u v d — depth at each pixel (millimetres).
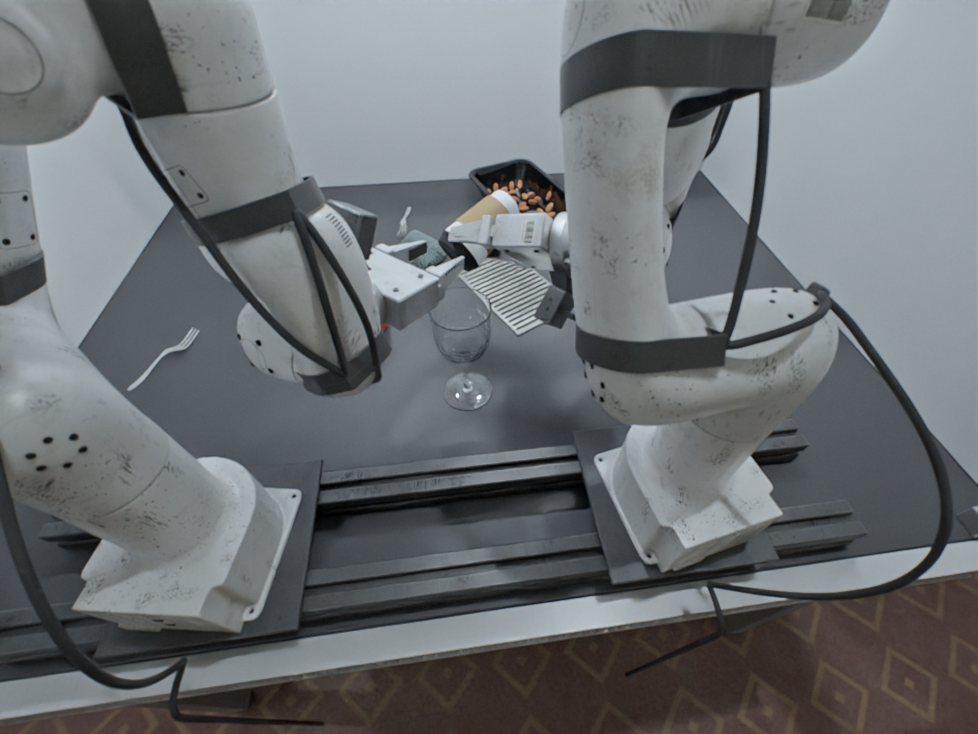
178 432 597
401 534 510
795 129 783
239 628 404
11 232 291
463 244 551
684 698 1010
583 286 262
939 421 590
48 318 313
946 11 537
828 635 1093
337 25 803
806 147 763
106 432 274
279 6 773
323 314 306
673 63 203
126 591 359
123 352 690
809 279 785
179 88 225
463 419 612
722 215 955
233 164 258
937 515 527
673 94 218
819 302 270
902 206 611
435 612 458
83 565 486
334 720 982
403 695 1012
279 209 266
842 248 712
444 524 518
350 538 507
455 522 519
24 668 425
